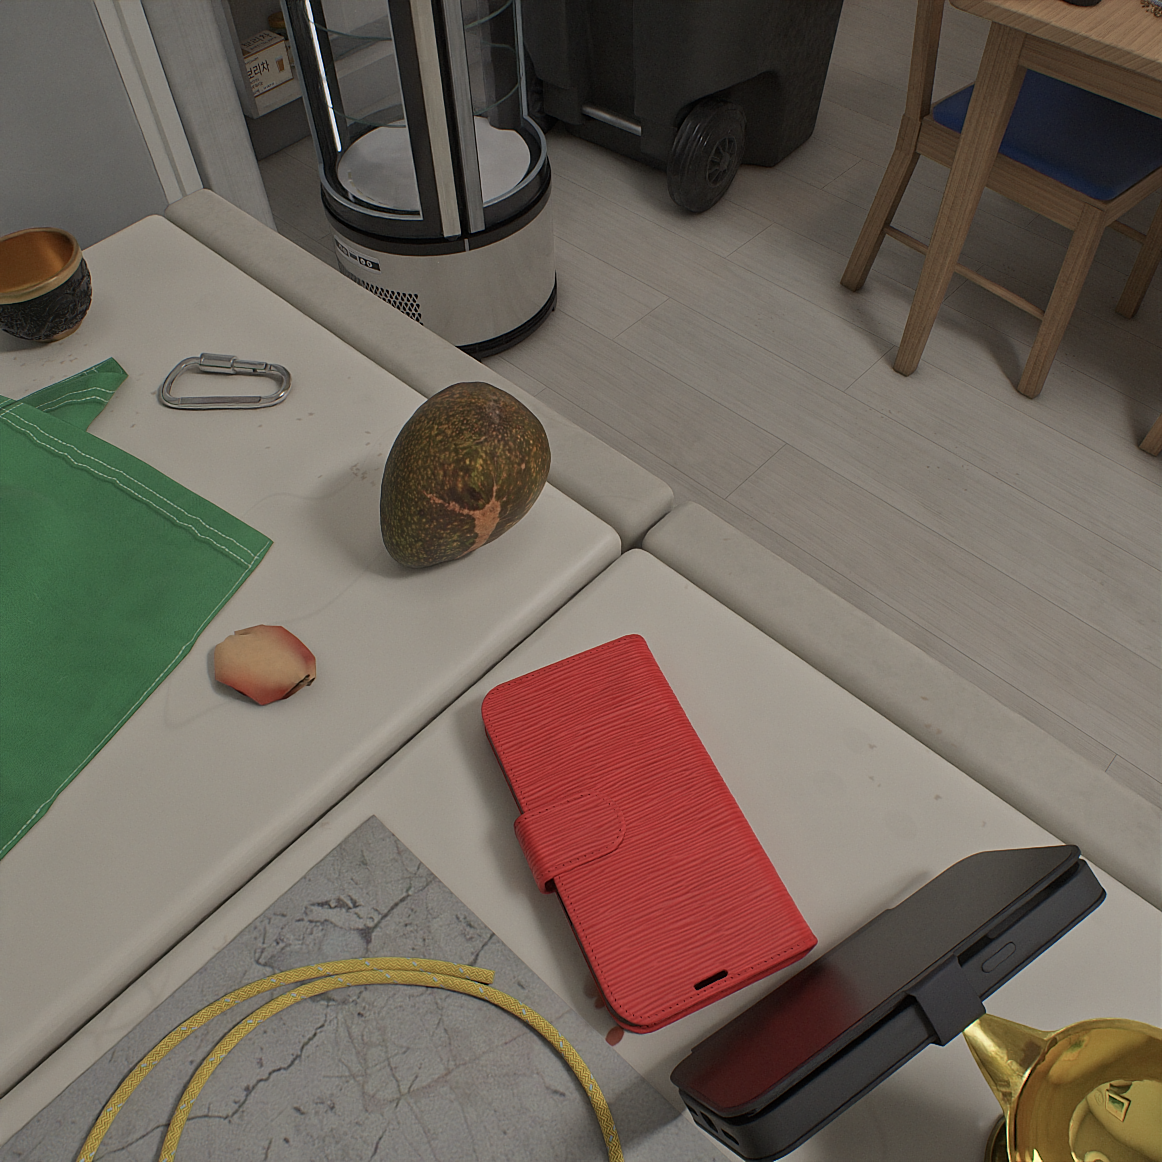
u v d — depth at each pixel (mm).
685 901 374
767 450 1843
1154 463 1805
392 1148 339
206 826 415
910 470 1806
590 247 2235
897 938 339
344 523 514
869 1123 342
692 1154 336
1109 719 1490
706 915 371
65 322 591
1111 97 1367
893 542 1706
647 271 2177
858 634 466
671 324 2066
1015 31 1401
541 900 394
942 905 345
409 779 427
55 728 442
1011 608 1618
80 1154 334
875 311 2080
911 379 1952
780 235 2249
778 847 405
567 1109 345
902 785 420
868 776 422
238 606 484
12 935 388
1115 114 1702
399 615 478
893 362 1983
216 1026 364
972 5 1363
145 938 388
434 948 381
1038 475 1793
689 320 2073
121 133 691
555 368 1991
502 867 402
